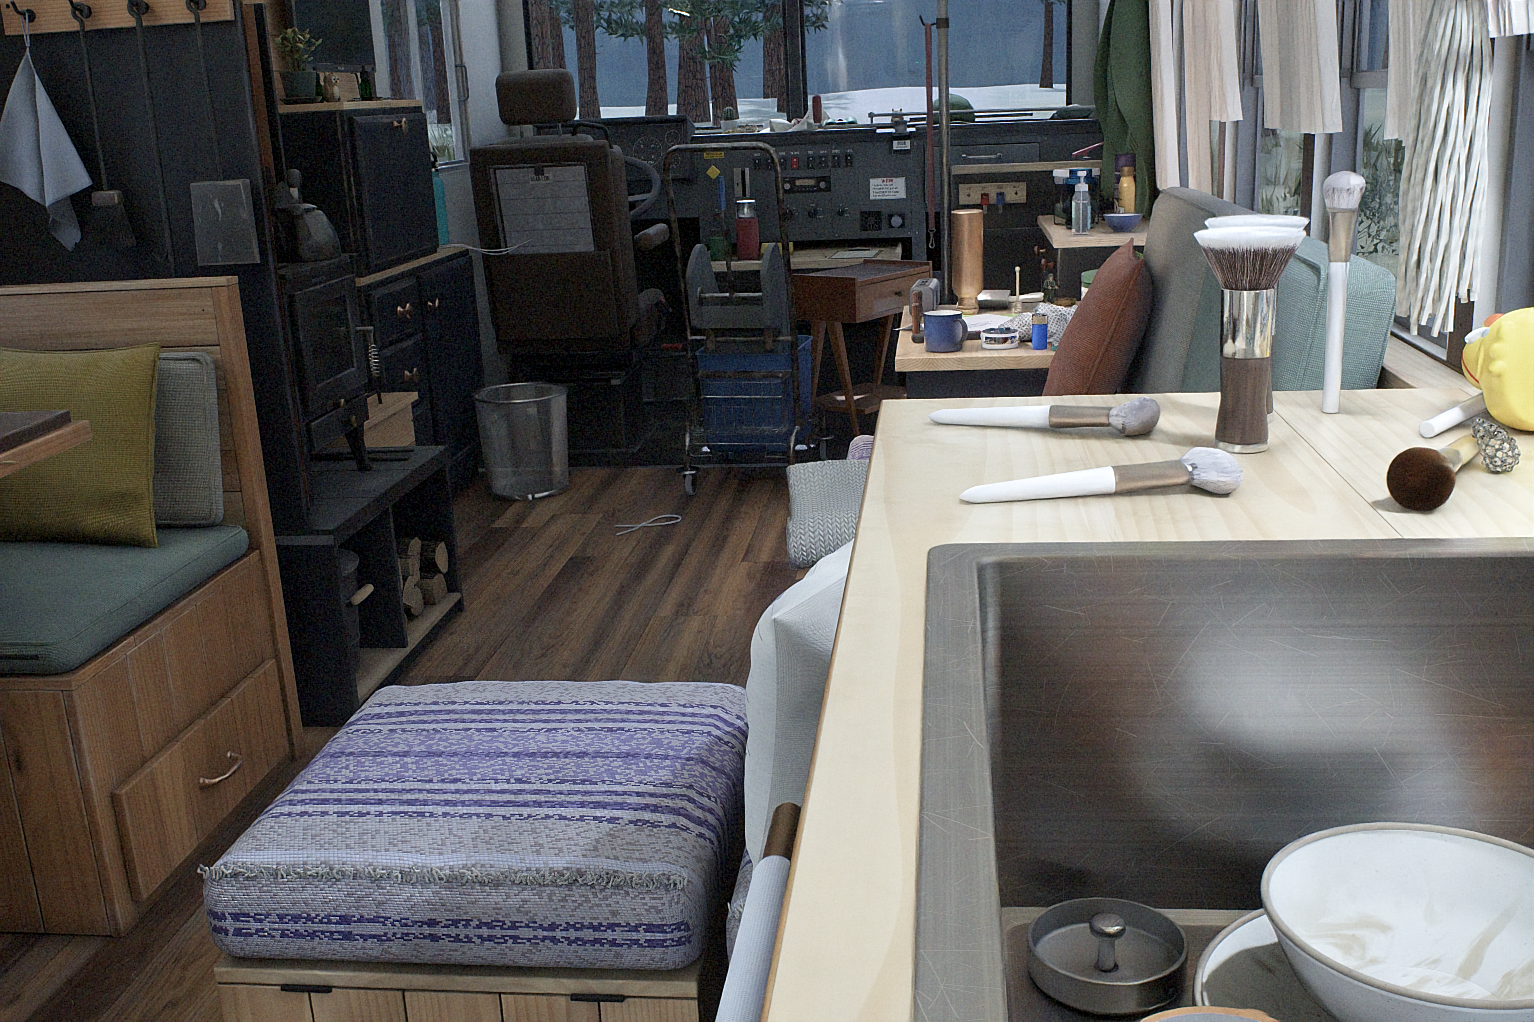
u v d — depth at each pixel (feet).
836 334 15.528
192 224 8.528
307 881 4.503
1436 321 3.074
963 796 1.618
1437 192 3.017
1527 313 3.050
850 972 1.316
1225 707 2.459
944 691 1.900
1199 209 8.015
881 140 17.673
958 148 17.597
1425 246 3.053
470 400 14.792
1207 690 2.454
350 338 9.967
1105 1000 2.279
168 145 8.410
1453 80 2.976
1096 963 2.425
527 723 5.436
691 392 14.314
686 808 4.777
